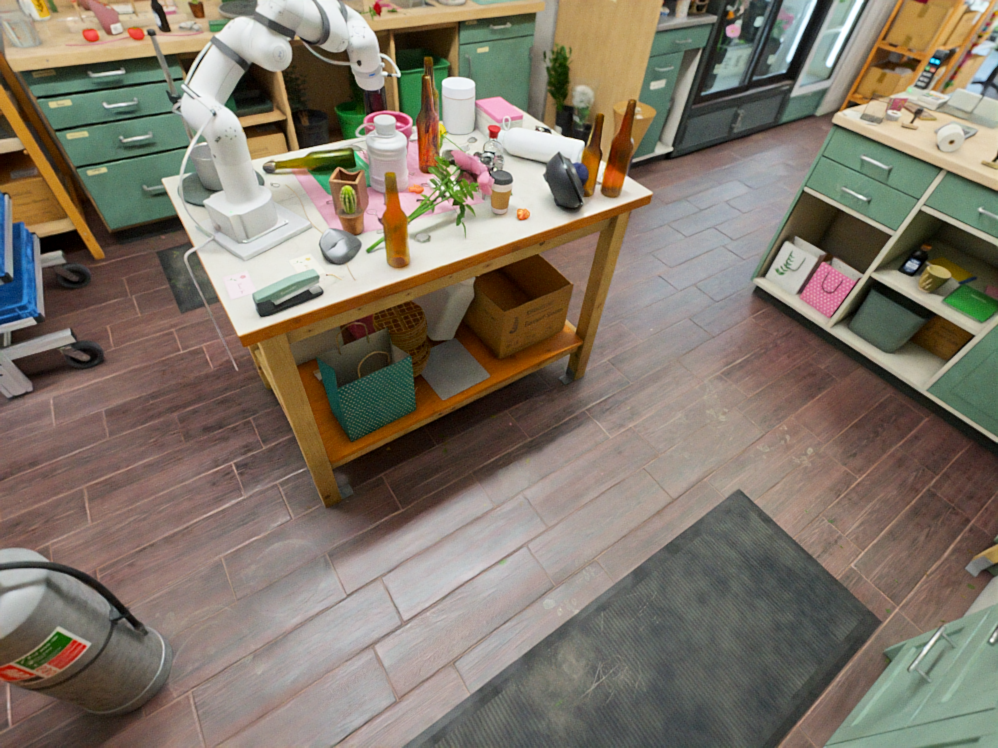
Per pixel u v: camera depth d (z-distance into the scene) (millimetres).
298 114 3002
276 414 2001
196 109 1111
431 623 1527
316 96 3259
